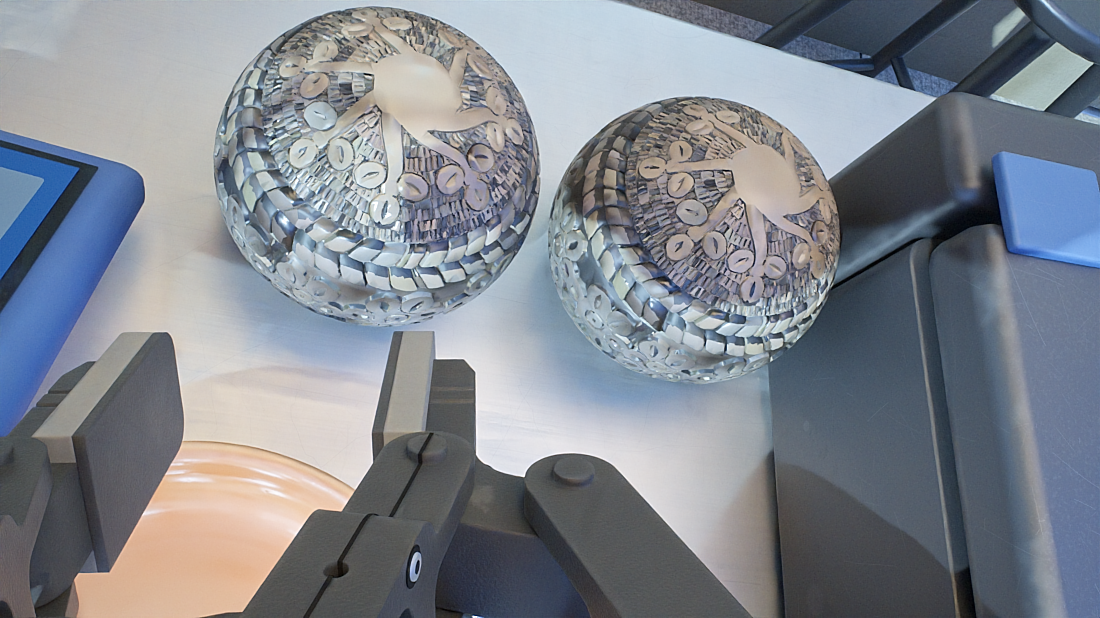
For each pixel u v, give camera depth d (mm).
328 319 329
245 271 324
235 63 349
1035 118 304
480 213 271
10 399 211
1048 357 266
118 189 279
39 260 243
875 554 300
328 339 326
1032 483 251
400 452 122
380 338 333
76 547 126
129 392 141
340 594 89
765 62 439
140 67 336
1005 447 257
